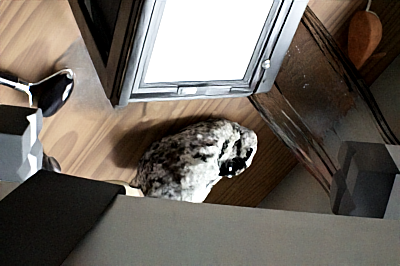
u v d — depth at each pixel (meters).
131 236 0.082
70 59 0.460
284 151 0.648
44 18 0.426
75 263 0.076
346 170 0.138
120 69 0.330
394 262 0.083
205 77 0.361
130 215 0.087
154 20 0.316
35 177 0.092
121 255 0.078
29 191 0.086
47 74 0.462
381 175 0.127
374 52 0.591
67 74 0.457
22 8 0.414
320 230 0.088
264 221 0.089
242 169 0.581
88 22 0.377
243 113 0.580
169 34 0.329
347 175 0.135
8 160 0.126
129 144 0.550
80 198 0.087
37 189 0.087
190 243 0.082
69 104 0.491
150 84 0.348
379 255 0.084
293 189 0.702
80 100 0.492
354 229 0.090
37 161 0.140
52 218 0.079
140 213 0.087
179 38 0.333
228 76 0.368
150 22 0.316
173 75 0.351
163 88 0.353
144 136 0.551
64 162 0.535
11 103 0.467
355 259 0.083
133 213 0.087
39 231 0.075
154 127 0.547
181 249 0.081
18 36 0.428
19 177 0.128
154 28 0.321
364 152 0.135
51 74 0.451
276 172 0.670
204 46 0.344
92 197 0.088
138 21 0.303
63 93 0.455
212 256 0.080
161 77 0.348
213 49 0.348
